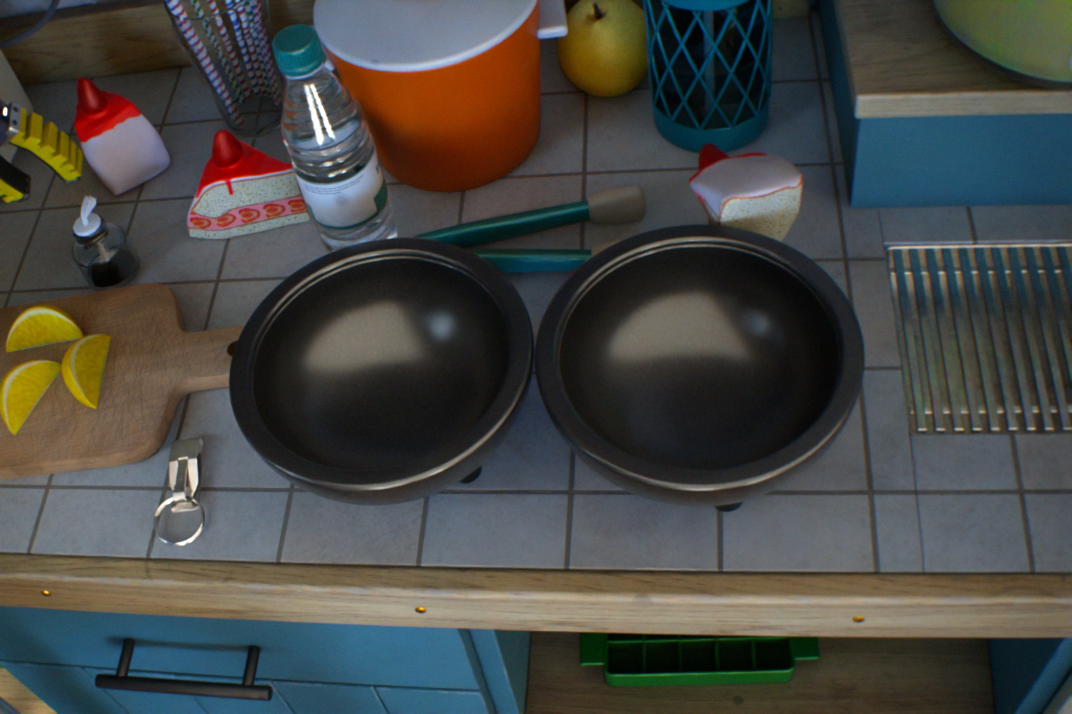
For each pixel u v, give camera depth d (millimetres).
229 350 959
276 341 880
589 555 796
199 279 1029
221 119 1140
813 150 935
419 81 891
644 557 785
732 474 704
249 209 1019
